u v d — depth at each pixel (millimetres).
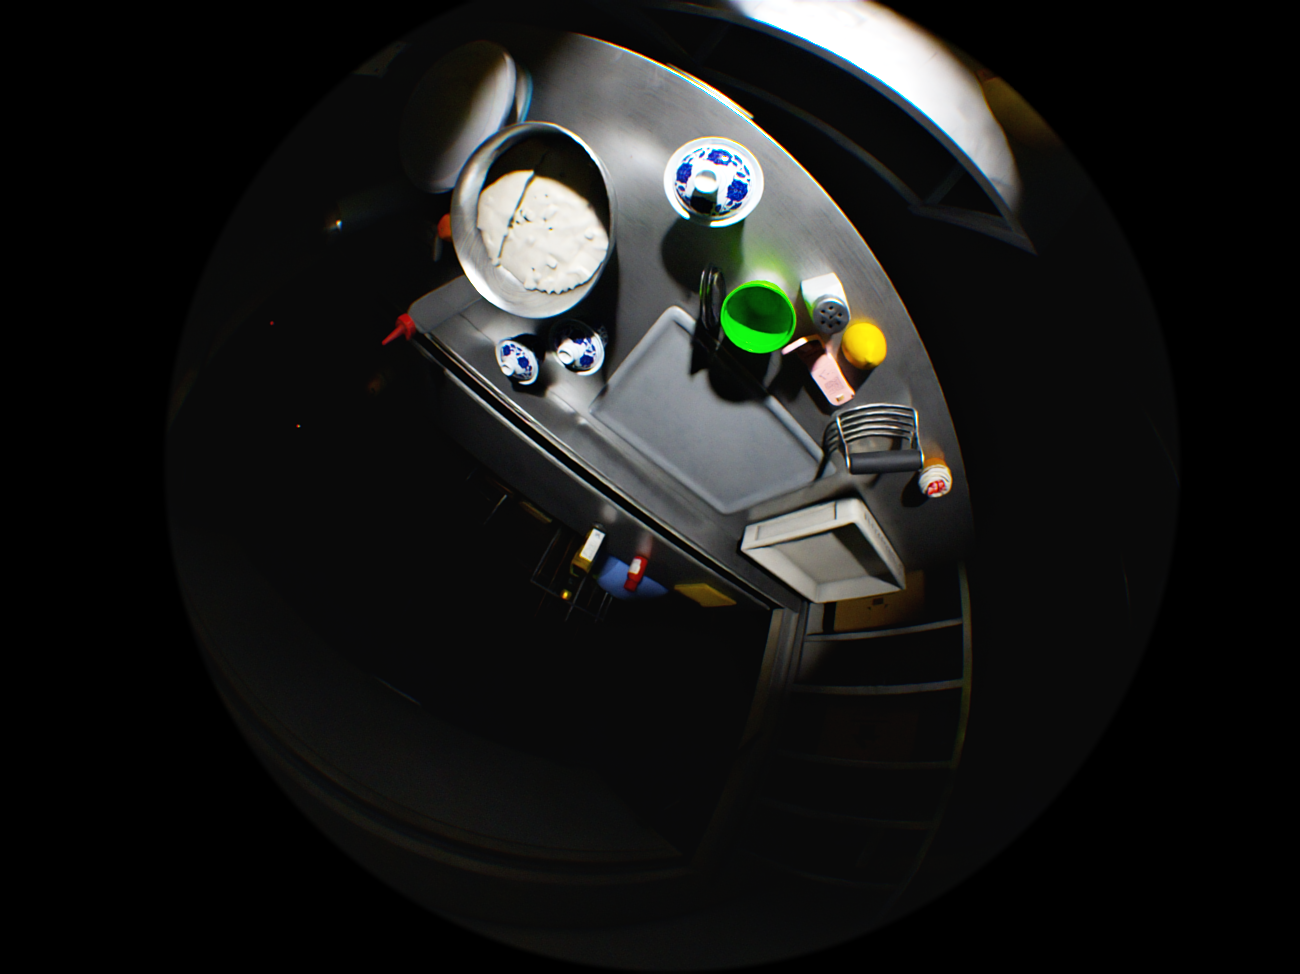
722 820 452
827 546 699
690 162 198
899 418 399
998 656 2146
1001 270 555
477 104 139
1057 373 624
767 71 387
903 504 522
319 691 250
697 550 741
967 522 482
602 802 602
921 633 698
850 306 316
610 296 415
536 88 161
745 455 562
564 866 236
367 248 362
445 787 312
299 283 1574
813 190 227
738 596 894
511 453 676
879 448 454
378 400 3279
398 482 2862
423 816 168
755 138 199
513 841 247
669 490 728
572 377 566
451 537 2919
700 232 310
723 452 576
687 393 500
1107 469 339
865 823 266
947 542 549
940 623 531
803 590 811
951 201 497
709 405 504
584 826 425
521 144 197
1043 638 2519
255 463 2959
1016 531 1381
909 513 533
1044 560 1387
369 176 225
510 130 163
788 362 409
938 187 436
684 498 751
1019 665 2051
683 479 674
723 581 837
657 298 398
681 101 178
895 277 837
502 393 537
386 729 360
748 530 729
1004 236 230
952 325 845
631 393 538
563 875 201
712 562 769
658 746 19551
